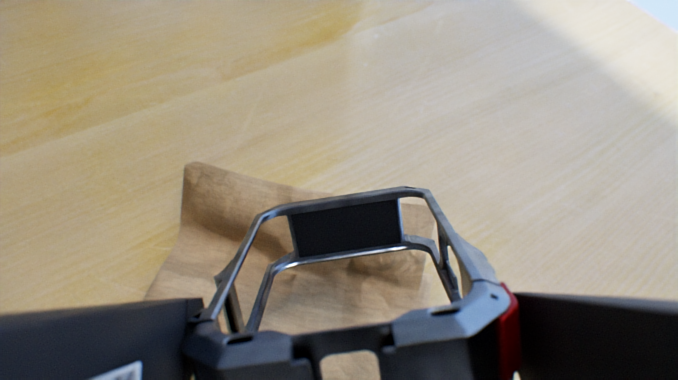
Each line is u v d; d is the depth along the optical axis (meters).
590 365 0.079
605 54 0.459
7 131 0.302
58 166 0.293
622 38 0.481
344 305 0.264
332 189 0.315
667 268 0.320
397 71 0.396
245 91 0.355
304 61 0.385
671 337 0.059
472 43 0.436
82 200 0.282
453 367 0.097
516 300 0.105
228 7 0.411
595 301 0.079
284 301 0.257
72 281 0.254
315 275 0.273
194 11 0.401
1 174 0.284
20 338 0.056
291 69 0.377
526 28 0.464
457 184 0.335
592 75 0.436
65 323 0.065
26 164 0.291
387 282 0.273
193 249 0.272
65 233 0.269
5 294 0.245
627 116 0.409
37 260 0.257
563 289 0.298
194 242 0.275
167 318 0.101
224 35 0.389
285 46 0.393
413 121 0.365
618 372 0.071
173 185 0.298
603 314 0.075
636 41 0.481
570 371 0.086
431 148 0.351
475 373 0.097
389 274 0.268
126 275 0.260
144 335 0.090
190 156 0.313
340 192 0.315
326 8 0.432
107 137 0.312
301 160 0.326
